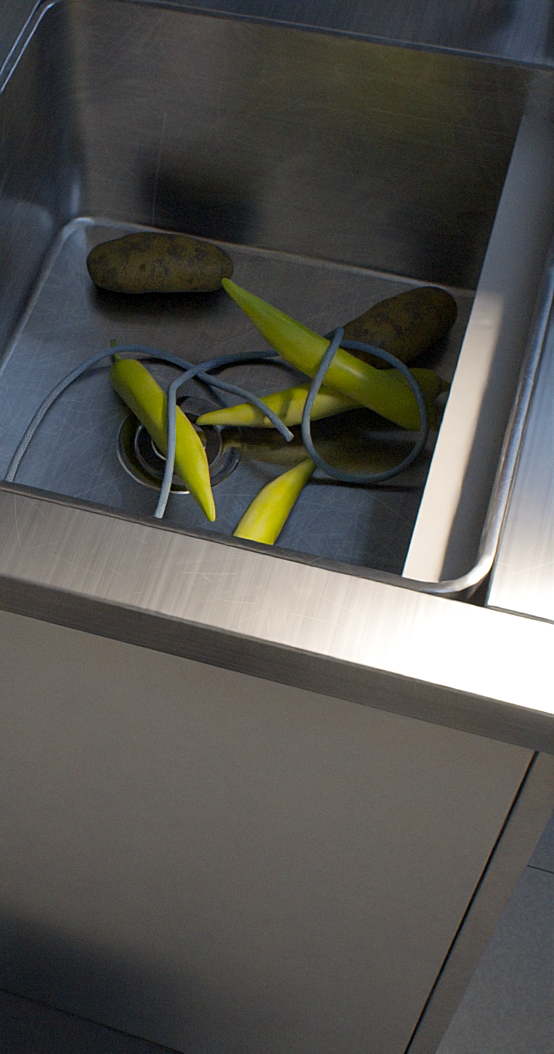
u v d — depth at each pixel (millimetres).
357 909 963
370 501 1017
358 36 994
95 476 1043
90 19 1047
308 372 1019
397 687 740
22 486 809
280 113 1053
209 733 854
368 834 884
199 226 1153
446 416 861
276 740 836
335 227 1111
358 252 1121
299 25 1003
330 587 762
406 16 1002
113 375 1065
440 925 943
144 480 1037
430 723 773
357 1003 1078
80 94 1095
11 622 832
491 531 775
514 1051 1504
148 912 1076
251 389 1077
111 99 1092
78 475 1044
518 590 755
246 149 1086
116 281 1116
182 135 1095
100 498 1033
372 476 1020
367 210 1091
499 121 1002
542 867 1607
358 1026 1110
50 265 1155
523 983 1541
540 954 1556
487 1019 1523
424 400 1010
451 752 787
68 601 778
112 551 782
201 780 900
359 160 1061
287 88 1037
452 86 994
